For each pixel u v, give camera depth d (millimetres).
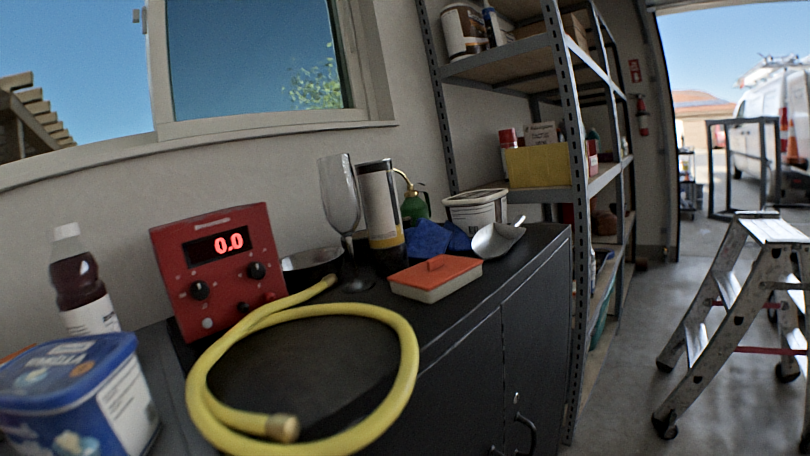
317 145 732
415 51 957
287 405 253
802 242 457
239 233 417
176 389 284
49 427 125
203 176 557
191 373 259
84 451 137
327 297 505
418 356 311
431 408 331
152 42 503
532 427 487
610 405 1075
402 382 252
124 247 458
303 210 715
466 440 393
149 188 486
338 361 316
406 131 936
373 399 271
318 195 741
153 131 570
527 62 969
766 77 2692
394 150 905
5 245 303
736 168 4559
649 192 2196
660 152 2041
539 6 1296
